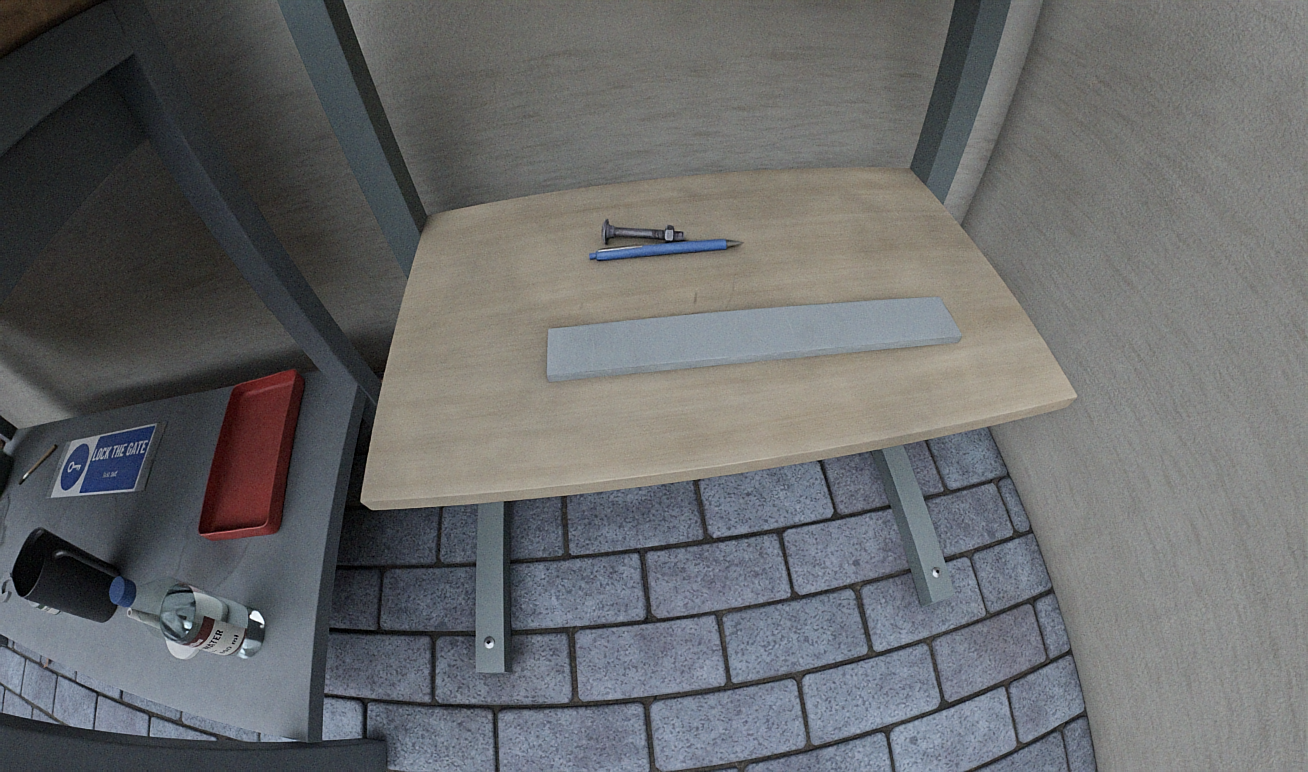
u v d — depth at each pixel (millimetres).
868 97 527
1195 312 286
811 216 442
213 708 395
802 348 339
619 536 682
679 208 464
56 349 712
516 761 507
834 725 491
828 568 615
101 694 527
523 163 594
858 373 332
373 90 376
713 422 322
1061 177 454
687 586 628
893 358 336
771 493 692
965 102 376
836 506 670
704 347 349
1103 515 440
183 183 361
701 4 437
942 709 474
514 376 362
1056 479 538
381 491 316
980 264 387
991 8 289
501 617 593
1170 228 301
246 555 515
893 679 511
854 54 479
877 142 584
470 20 433
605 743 516
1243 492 225
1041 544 565
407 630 625
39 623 437
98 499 582
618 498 717
